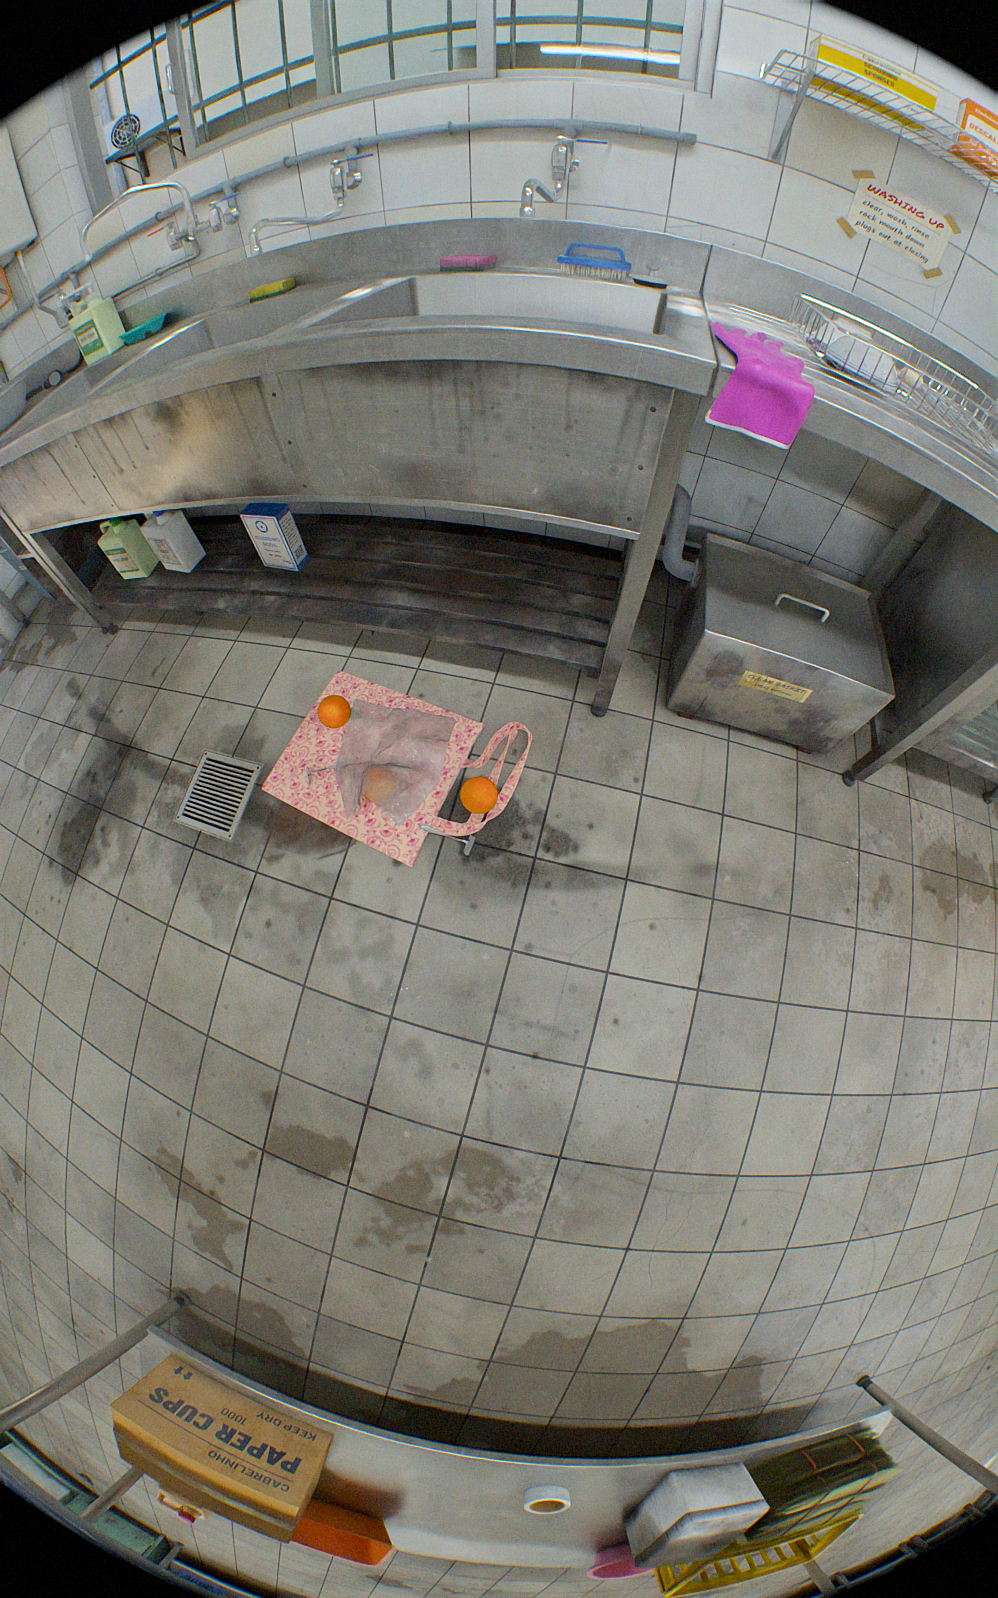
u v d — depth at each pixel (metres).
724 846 1.040
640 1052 0.884
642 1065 0.874
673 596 1.307
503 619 1.046
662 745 1.128
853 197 0.240
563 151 0.306
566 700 1.168
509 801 1.073
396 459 0.592
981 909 0.970
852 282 0.428
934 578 0.849
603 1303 0.664
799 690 0.915
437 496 0.649
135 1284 0.569
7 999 0.830
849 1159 0.762
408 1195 0.766
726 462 0.983
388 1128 0.820
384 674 1.192
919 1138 0.758
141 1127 0.764
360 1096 0.842
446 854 1.029
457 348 0.414
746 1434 0.414
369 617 1.050
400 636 1.237
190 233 0.398
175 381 0.441
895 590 1.033
